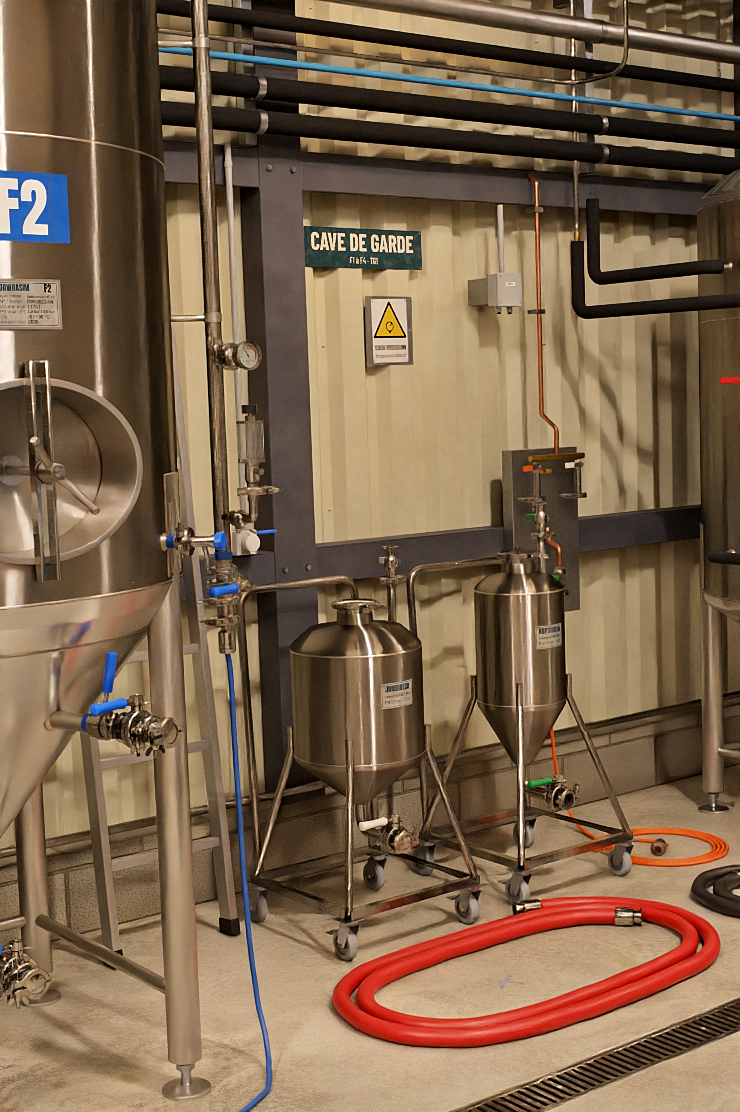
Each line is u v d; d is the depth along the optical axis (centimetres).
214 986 418.6
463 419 562.1
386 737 441.1
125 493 319.7
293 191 493.2
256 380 496.4
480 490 564.4
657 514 604.4
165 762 344.5
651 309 535.1
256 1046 378.7
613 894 483.5
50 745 340.9
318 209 518.3
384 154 528.7
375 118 527.6
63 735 343.2
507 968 424.4
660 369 621.6
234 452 502.4
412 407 542.5
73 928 461.7
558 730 573.4
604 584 605.2
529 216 570.3
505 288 542.4
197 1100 350.5
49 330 304.9
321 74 514.5
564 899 466.5
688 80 585.4
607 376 599.5
